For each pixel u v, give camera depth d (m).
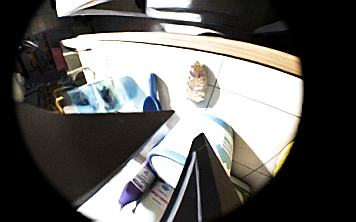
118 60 0.289
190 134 0.137
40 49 1.525
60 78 1.440
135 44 0.221
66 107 0.867
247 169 0.166
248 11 0.495
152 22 1.123
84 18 1.738
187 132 0.143
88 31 1.953
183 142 0.127
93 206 0.311
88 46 0.391
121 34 0.234
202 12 0.672
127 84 0.312
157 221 0.240
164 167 0.136
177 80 0.193
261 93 0.113
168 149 0.120
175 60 0.178
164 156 0.115
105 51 0.317
